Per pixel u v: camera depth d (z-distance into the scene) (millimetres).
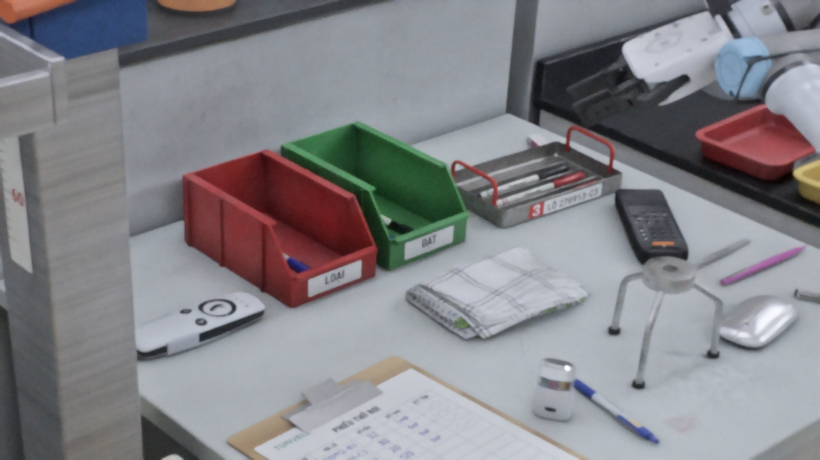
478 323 1641
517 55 2193
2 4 1042
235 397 1531
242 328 1647
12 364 1793
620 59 1641
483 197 1930
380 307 1696
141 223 1826
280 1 1805
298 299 1686
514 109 2237
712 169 1998
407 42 1987
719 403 1553
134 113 1744
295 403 1526
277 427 1484
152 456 2023
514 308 1667
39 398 1359
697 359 1625
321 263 1771
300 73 1886
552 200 1897
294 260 1754
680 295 1743
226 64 1801
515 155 2007
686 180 2041
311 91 1913
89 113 1208
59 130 1197
